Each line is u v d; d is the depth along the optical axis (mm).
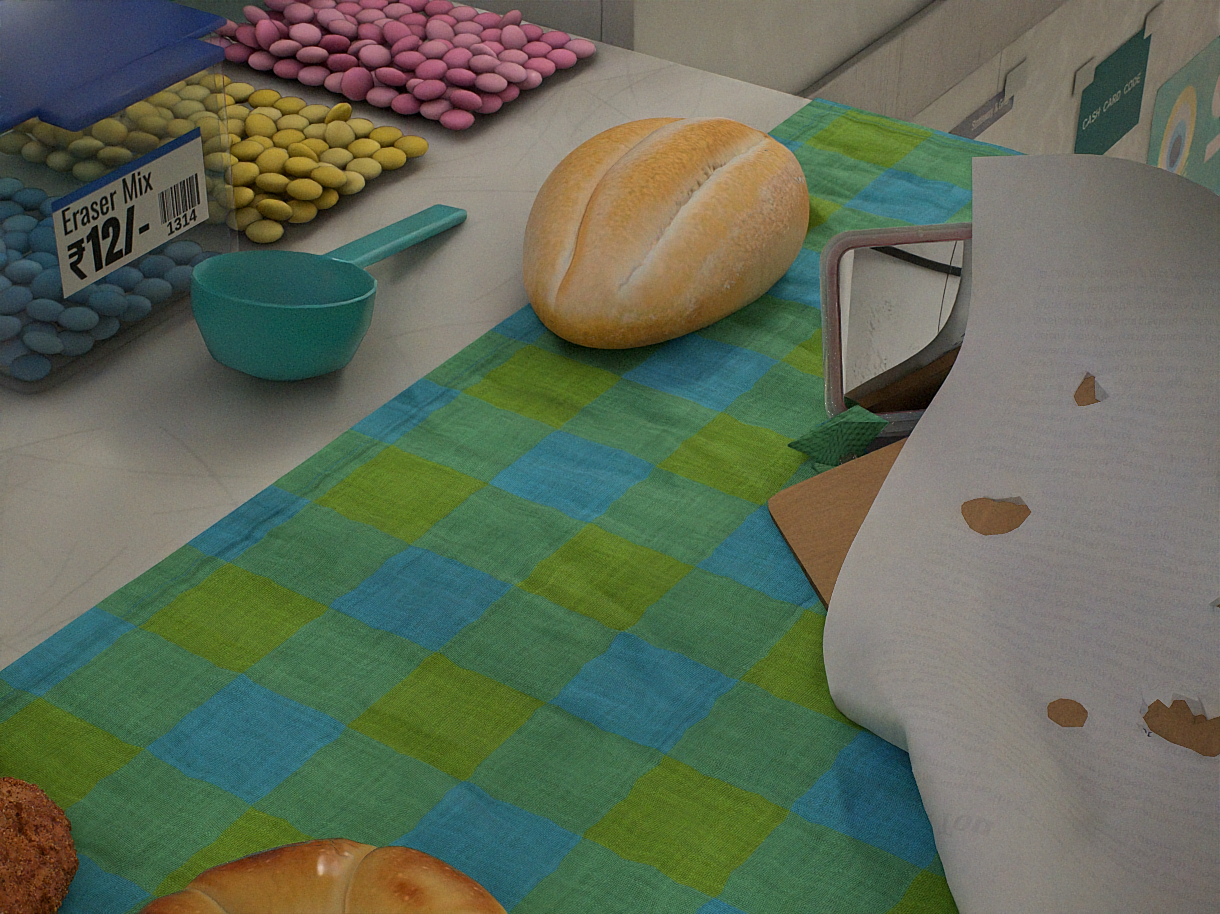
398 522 700
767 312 808
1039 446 686
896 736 590
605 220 773
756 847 581
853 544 664
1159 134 1714
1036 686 622
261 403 758
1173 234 668
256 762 605
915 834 585
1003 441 692
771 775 604
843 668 627
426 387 765
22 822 564
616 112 951
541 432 742
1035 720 608
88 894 564
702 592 671
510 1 1060
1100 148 1610
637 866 574
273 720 620
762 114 950
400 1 1027
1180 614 633
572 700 629
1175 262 672
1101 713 613
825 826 588
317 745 612
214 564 681
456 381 768
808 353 785
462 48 961
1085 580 648
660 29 1046
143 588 670
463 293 821
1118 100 1611
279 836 583
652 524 700
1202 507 652
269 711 624
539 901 564
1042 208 711
